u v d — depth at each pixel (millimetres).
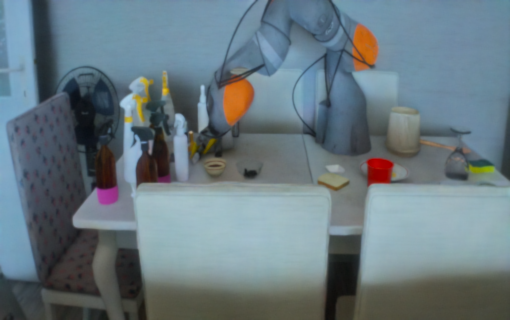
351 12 2460
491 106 2548
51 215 1772
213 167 1686
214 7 2480
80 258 1821
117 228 1402
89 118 2247
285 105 2464
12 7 2154
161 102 1730
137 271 1764
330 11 1570
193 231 1045
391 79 2422
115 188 1510
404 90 2549
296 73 2447
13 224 2440
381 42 2491
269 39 1579
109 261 1487
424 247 1049
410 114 1989
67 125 1970
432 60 2502
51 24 2527
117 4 2491
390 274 1081
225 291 1094
